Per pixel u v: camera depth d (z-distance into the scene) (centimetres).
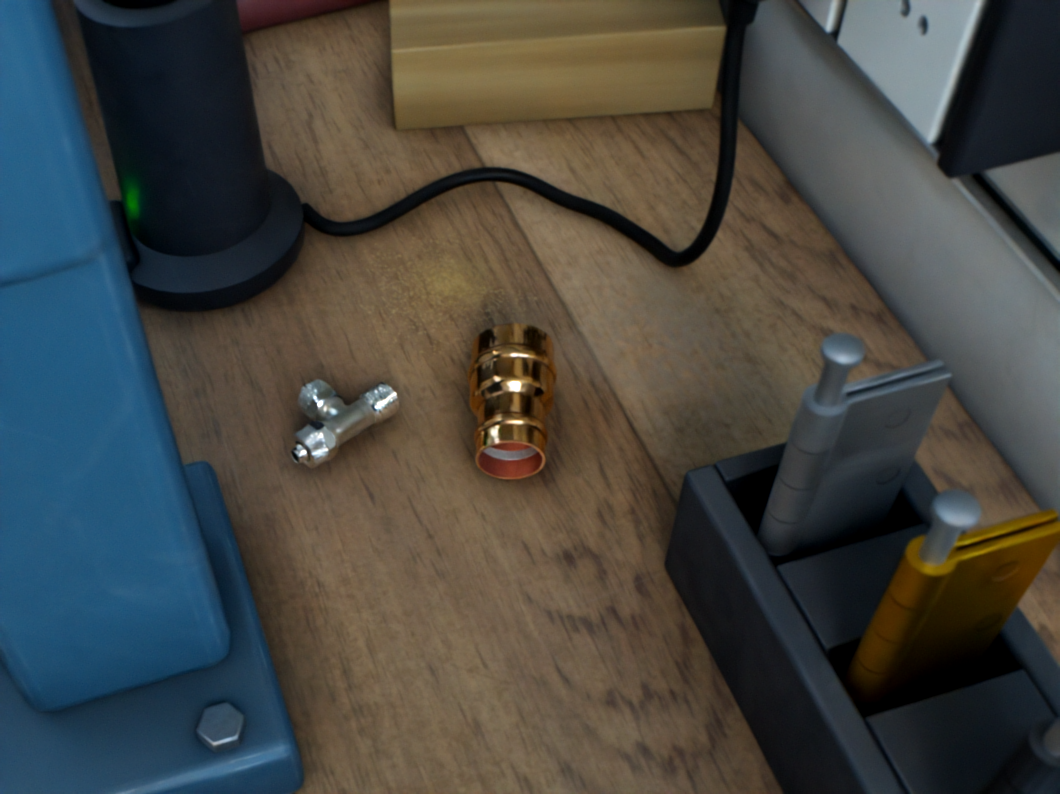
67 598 33.0
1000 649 34.0
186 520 32.0
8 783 36.7
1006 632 33.8
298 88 58.1
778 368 46.1
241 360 49.0
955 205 42.3
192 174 46.4
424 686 40.5
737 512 36.7
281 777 37.5
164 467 30.0
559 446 45.1
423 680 40.6
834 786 33.6
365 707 40.3
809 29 47.7
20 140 21.3
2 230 22.7
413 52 52.3
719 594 37.8
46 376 26.6
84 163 22.3
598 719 39.2
